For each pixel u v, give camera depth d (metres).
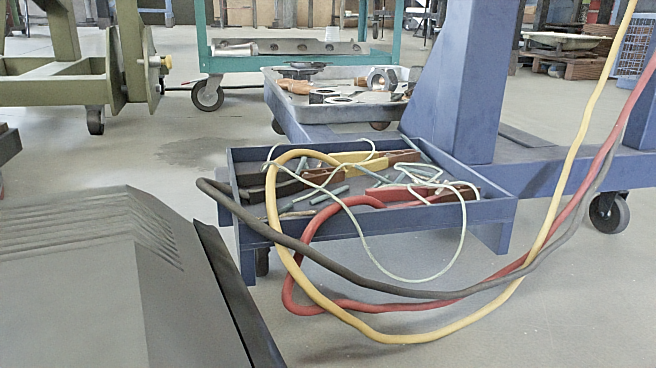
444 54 0.702
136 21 1.350
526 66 3.372
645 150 0.812
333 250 0.801
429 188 0.560
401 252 0.800
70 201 0.255
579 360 0.563
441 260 0.778
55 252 0.205
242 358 0.201
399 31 1.810
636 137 0.812
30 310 0.164
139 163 1.204
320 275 0.727
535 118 1.800
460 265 0.764
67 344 0.148
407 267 0.755
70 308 0.166
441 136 0.729
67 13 1.678
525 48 3.197
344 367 0.544
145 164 1.198
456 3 0.658
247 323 0.239
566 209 0.667
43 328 0.155
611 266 0.772
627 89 2.514
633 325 0.628
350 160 0.686
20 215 0.235
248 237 0.452
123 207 0.247
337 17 8.250
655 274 0.751
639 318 0.643
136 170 1.155
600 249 0.826
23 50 3.680
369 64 1.832
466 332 0.607
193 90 1.729
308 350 0.569
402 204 0.511
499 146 0.833
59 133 1.454
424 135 0.792
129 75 1.394
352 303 0.489
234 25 7.713
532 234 0.875
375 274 0.733
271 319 0.623
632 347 0.587
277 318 0.625
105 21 6.357
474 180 0.595
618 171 0.796
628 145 0.829
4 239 0.214
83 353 0.145
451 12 0.673
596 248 0.829
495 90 0.676
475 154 0.709
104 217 0.237
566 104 2.079
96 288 0.177
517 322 0.629
